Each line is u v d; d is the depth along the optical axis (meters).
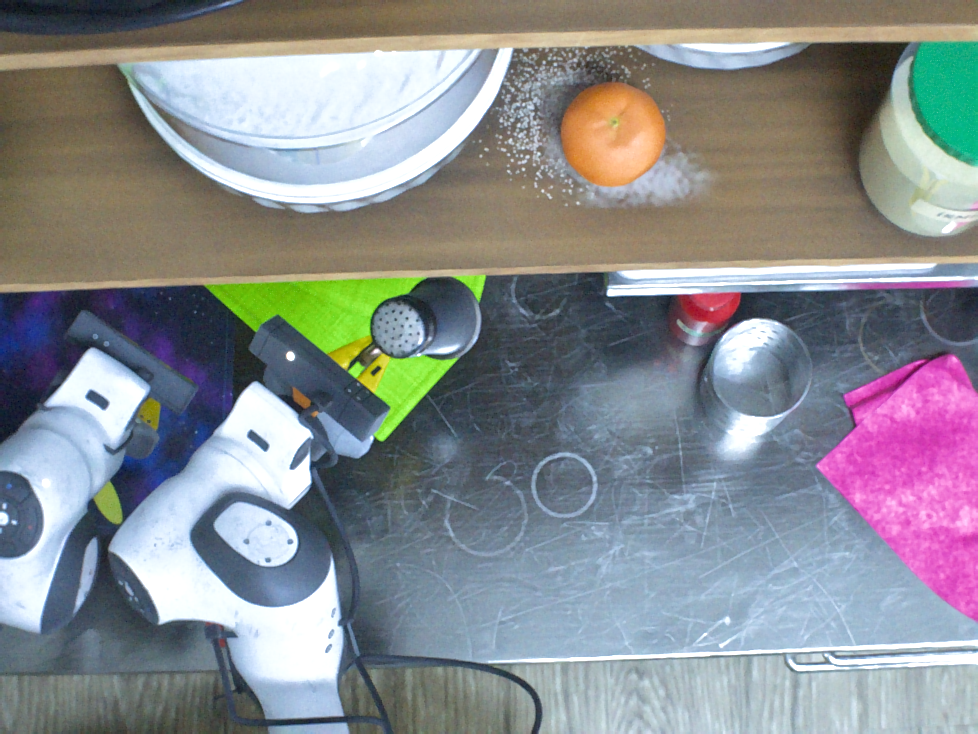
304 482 1.577
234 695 2.763
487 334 1.974
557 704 2.765
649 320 1.977
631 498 1.948
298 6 0.782
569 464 1.953
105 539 1.937
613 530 1.943
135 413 1.645
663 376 1.968
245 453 1.543
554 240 1.199
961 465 1.936
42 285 1.195
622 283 1.707
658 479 1.951
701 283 1.708
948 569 1.930
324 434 1.599
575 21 0.782
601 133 1.157
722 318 1.881
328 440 1.607
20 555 1.518
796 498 1.949
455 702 2.764
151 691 2.762
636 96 1.163
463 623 1.927
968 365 1.973
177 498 1.513
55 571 1.565
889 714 2.766
